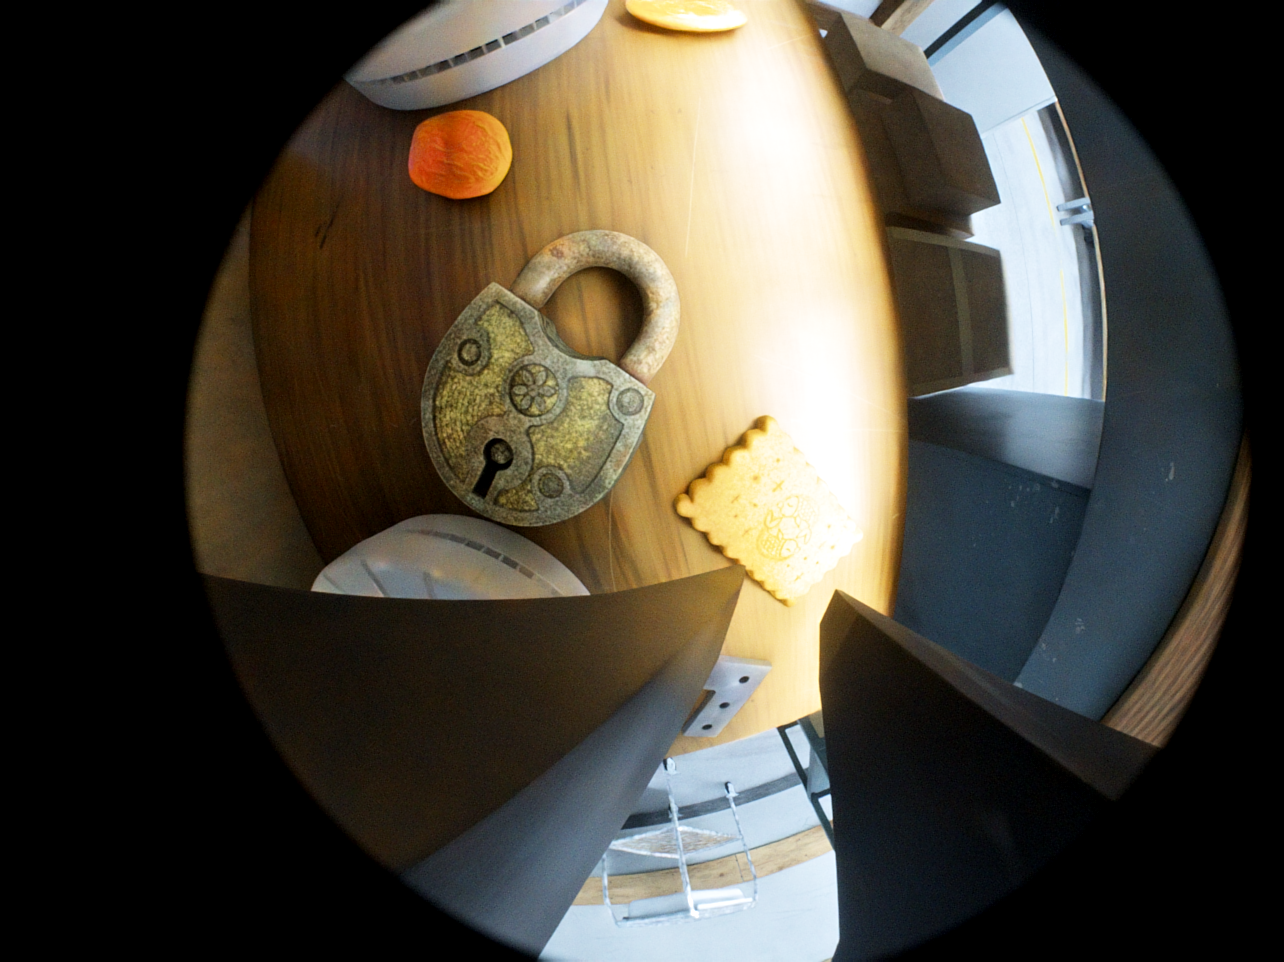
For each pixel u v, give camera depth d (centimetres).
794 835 111.8
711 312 8.7
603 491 7.6
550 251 6.2
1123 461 9.4
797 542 10.5
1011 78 40.7
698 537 10.3
